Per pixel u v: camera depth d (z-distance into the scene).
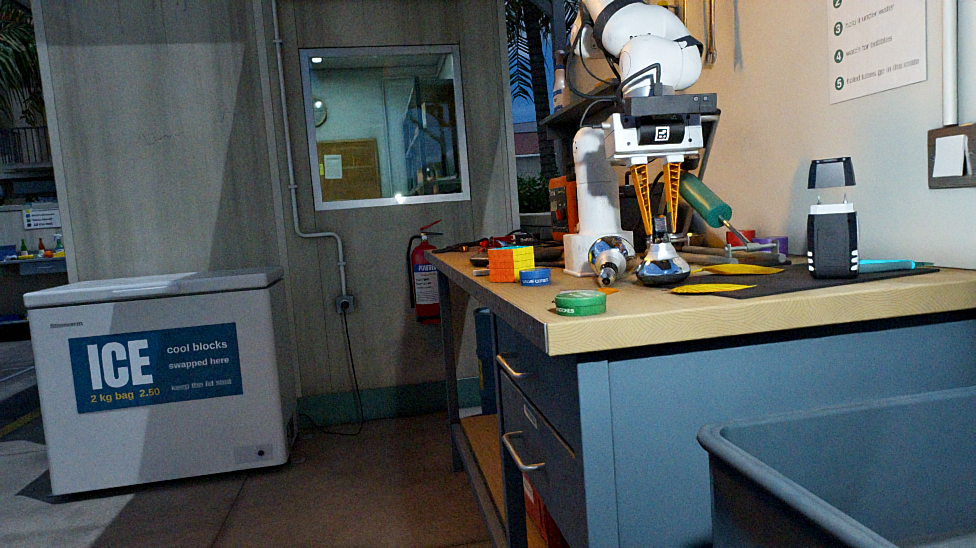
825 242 0.916
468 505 2.339
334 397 3.385
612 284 1.045
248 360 2.711
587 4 1.131
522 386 1.162
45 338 2.569
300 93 3.256
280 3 3.208
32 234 7.637
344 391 3.404
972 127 0.908
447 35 3.362
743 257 1.275
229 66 3.188
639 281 1.093
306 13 3.233
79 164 3.103
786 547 0.534
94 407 2.617
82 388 2.604
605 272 1.042
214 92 3.185
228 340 2.689
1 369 5.628
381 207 3.367
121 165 3.136
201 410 2.693
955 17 0.919
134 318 2.621
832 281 0.901
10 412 4.140
